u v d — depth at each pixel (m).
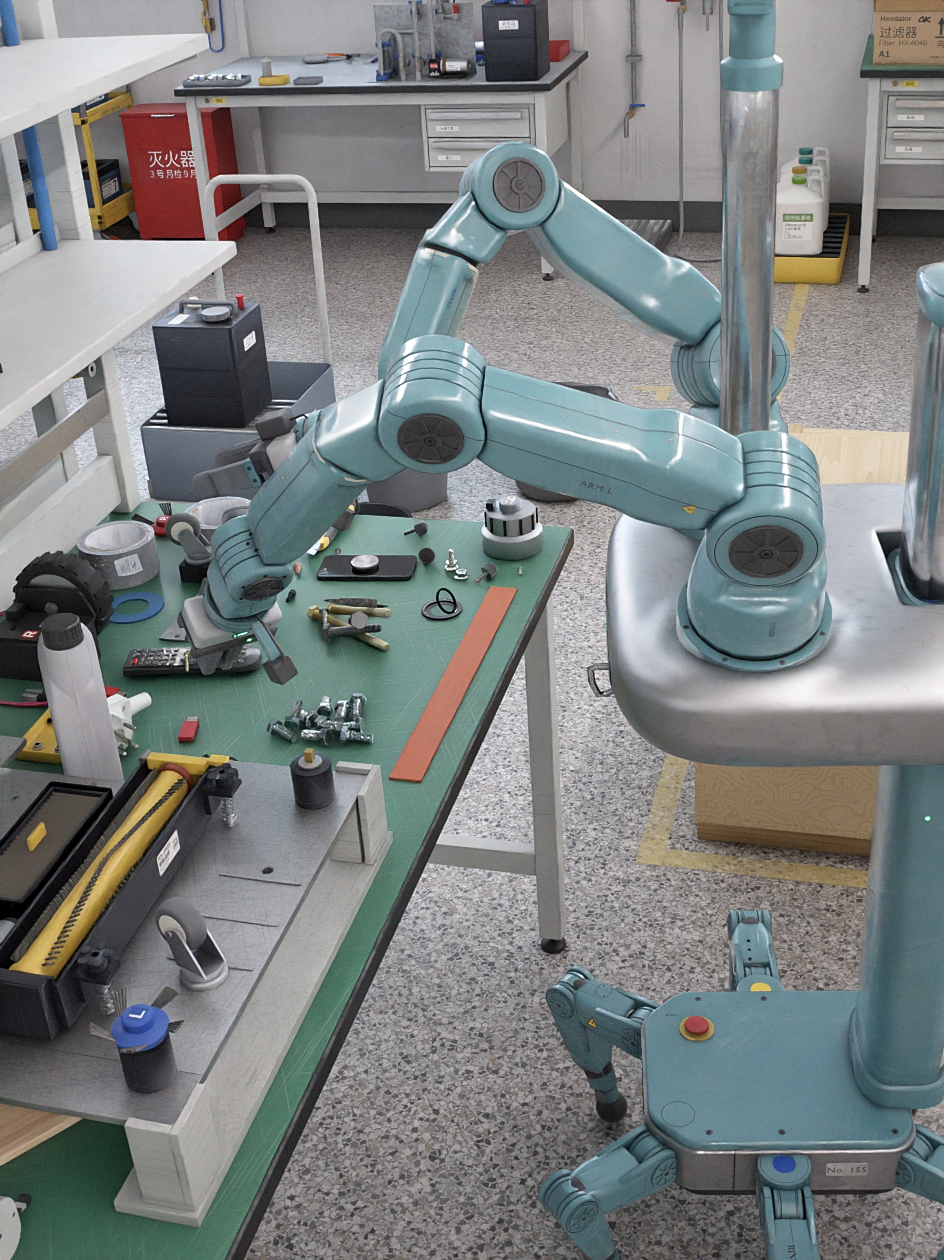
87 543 2.242
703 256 6.154
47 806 1.511
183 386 3.895
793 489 1.376
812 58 6.009
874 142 5.375
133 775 1.529
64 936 1.315
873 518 1.764
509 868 2.582
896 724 1.470
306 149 6.719
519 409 1.330
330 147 6.687
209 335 3.805
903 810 1.741
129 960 1.376
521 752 3.180
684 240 6.367
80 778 1.632
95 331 1.843
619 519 1.830
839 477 2.951
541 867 2.556
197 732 1.873
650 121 6.289
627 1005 2.183
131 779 1.524
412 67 5.873
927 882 1.777
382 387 1.363
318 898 1.567
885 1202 2.149
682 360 1.759
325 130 6.655
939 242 6.154
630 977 2.580
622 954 2.631
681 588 1.646
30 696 1.943
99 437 2.384
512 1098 2.362
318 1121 2.343
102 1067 1.262
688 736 1.502
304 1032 1.418
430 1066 2.430
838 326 5.340
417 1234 2.150
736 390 1.552
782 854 2.840
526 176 1.628
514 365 5.179
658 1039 2.083
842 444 3.087
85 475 2.330
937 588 1.605
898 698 1.463
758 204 1.457
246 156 6.805
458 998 2.561
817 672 1.485
